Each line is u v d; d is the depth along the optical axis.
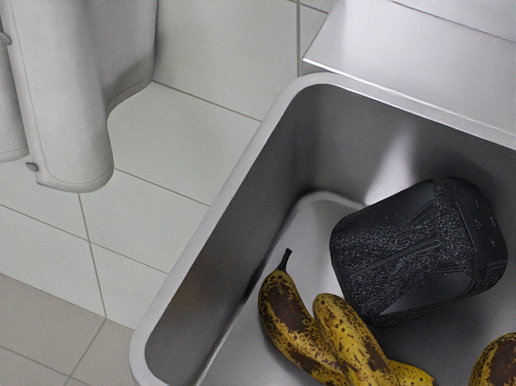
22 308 2.081
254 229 1.228
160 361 1.119
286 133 1.212
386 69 1.204
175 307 1.105
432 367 1.226
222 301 1.218
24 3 1.223
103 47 1.414
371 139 1.234
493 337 1.241
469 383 1.192
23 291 2.096
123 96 1.477
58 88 1.295
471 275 1.149
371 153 1.249
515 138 1.161
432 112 1.178
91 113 1.337
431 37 1.222
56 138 1.350
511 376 1.185
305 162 1.283
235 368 1.231
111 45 1.420
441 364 1.227
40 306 2.081
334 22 1.234
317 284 1.274
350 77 1.202
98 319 2.067
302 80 1.200
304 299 1.266
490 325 1.247
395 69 1.204
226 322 1.250
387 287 1.170
